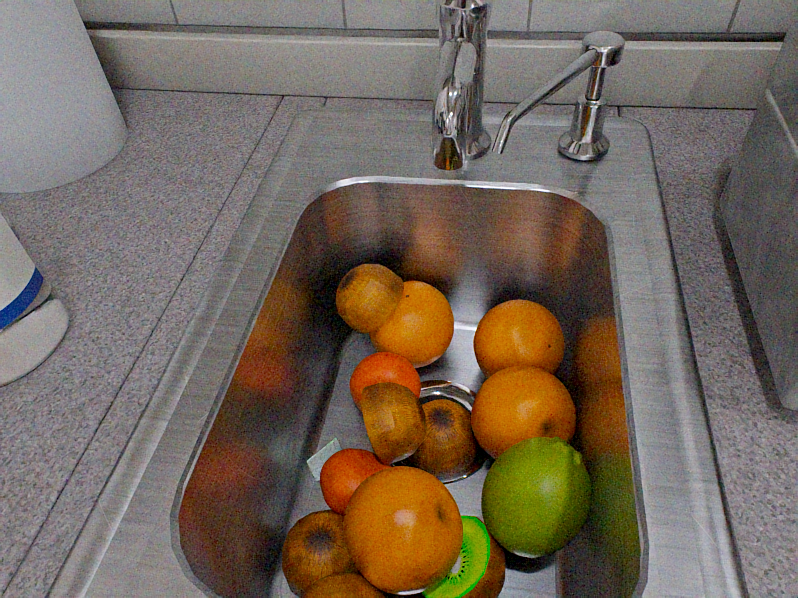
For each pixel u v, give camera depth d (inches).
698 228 16.20
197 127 20.91
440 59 15.15
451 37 16.36
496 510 14.23
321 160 19.05
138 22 21.78
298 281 17.44
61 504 11.79
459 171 18.31
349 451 16.78
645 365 13.18
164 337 14.53
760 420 12.27
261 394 15.18
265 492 15.56
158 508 11.52
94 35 21.61
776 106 13.17
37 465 12.38
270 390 15.71
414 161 18.77
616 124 19.52
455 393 19.61
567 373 18.82
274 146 19.89
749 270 13.68
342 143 19.65
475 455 18.07
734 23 18.85
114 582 10.65
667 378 12.93
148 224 17.46
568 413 16.05
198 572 11.34
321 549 15.17
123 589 10.56
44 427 12.99
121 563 10.86
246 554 14.56
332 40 20.45
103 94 19.12
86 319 15.05
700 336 13.76
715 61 18.98
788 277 11.89
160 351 14.24
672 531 10.77
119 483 11.84
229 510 13.69
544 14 19.46
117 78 22.66
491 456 16.67
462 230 19.04
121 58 22.05
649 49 19.02
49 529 11.46
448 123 14.50
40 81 17.06
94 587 10.61
